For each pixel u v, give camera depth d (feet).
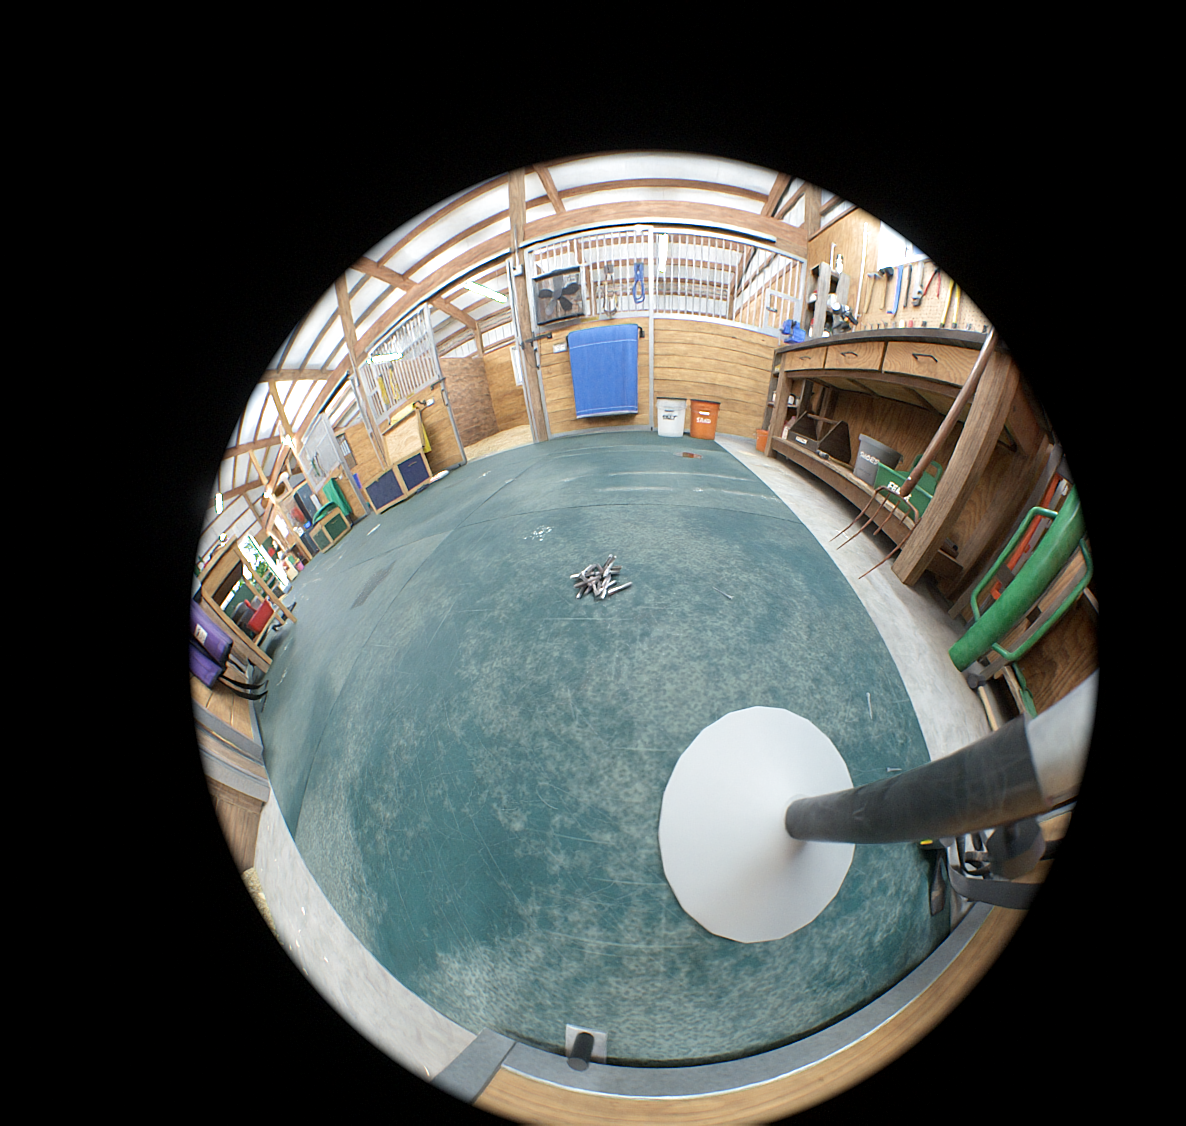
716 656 1.226
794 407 4.156
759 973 0.371
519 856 0.674
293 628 1.684
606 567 1.580
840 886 0.519
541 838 0.729
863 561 1.934
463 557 1.954
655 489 2.681
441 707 1.033
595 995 0.350
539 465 4.113
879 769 0.784
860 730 0.924
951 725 0.797
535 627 1.359
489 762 0.893
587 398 5.597
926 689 0.999
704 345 4.373
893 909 0.349
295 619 1.810
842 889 0.508
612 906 0.590
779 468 4.166
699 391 5.719
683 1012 0.300
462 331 6.337
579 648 1.265
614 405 5.842
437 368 3.593
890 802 0.237
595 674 1.172
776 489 3.041
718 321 3.593
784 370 3.030
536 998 0.304
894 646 1.239
